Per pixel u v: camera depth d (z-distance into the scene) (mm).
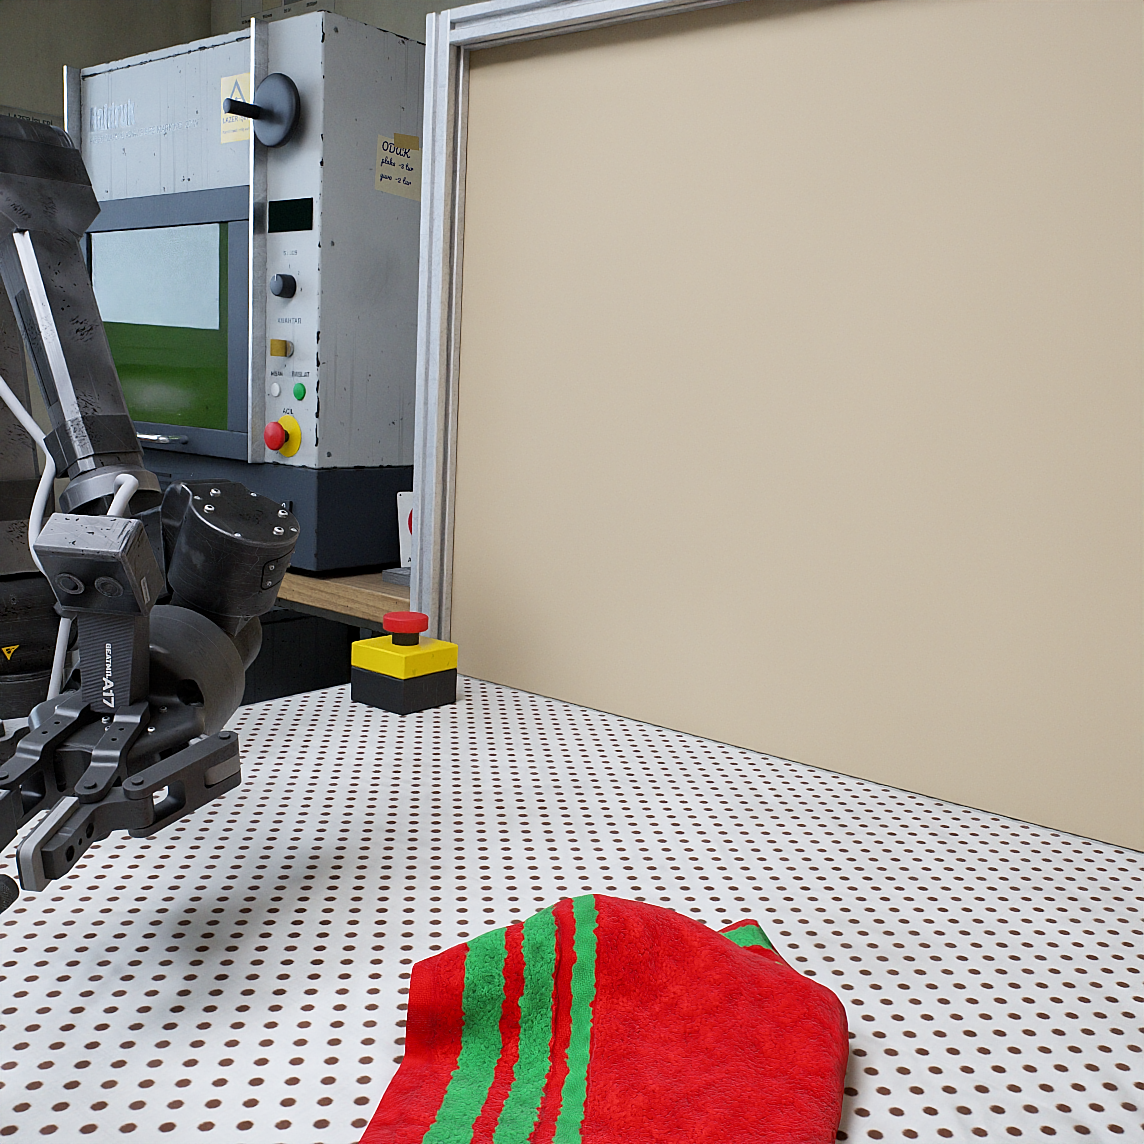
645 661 1038
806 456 923
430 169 1105
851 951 633
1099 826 811
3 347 767
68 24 2554
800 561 934
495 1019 507
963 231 831
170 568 629
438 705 1061
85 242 1837
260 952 600
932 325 851
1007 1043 550
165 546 638
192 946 603
